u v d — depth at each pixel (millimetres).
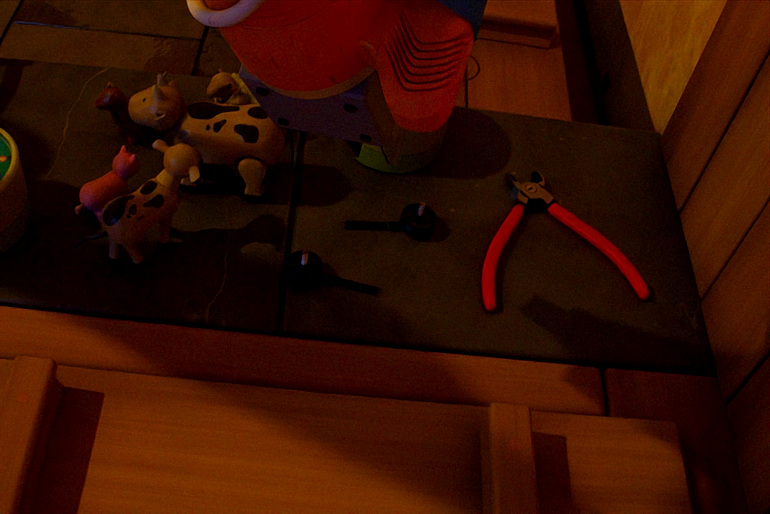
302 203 700
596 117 972
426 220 685
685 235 722
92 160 702
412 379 609
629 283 689
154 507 512
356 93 385
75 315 608
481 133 779
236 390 570
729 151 655
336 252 672
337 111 408
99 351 592
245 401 566
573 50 1047
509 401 607
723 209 657
